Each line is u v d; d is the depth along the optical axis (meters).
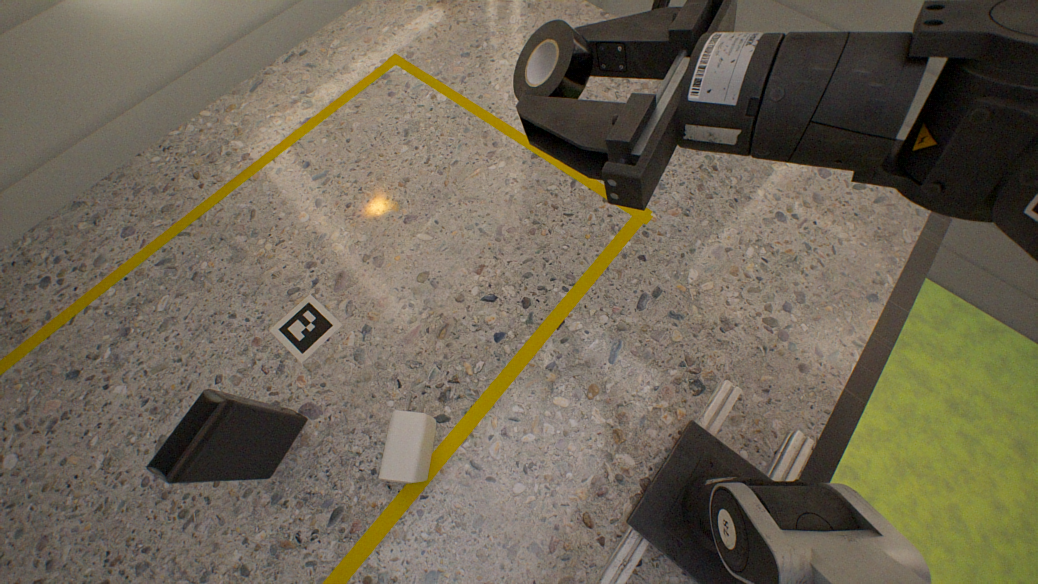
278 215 0.579
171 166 0.613
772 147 0.197
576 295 0.532
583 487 0.445
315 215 0.579
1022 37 0.134
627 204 0.215
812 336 0.511
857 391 0.487
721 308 0.525
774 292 0.533
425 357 0.501
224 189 0.596
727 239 0.564
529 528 0.430
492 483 0.447
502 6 0.754
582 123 0.224
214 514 0.435
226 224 0.573
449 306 0.526
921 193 0.181
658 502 0.416
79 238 0.565
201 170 0.610
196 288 0.536
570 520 0.433
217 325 0.516
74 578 0.411
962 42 0.146
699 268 0.547
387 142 0.630
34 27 0.525
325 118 0.649
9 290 0.535
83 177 0.662
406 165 0.613
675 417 0.473
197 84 0.710
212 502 0.439
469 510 0.437
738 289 0.535
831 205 0.586
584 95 0.667
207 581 0.411
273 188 0.597
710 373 0.493
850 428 0.471
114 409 0.476
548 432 0.467
